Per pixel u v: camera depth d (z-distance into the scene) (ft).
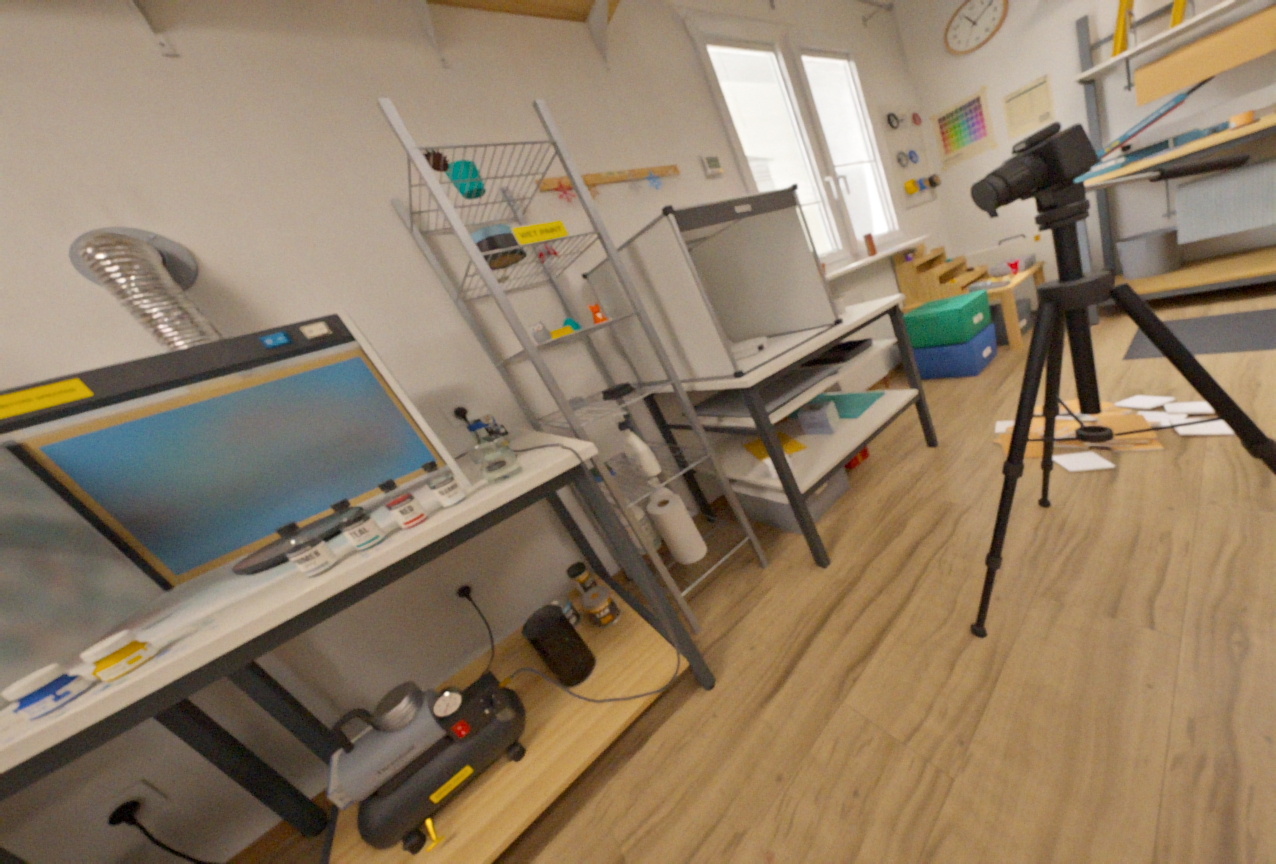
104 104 2.544
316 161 3.121
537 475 2.063
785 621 3.295
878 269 7.831
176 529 2.365
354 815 2.561
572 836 2.363
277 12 3.000
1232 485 3.056
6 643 1.541
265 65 2.961
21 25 2.373
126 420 2.264
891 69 8.157
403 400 2.066
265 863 2.866
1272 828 1.564
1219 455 3.368
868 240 7.011
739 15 5.726
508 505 2.150
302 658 3.059
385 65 3.373
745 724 2.627
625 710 2.602
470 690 2.439
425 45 3.538
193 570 2.404
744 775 2.354
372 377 2.897
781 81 6.247
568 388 4.263
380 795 2.204
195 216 2.761
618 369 4.601
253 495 2.548
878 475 4.861
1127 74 6.265
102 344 2.534
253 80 2.925
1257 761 1.736
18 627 1.605
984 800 1.912
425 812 2.222
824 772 2.234
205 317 2.603
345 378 2.810
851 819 2.011
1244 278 5.724
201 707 2.765
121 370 1.551
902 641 2.792
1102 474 3.620
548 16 4.133
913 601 3.060
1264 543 2.577
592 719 2.623
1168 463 3.476
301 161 3.071
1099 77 6.848
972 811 1.891
